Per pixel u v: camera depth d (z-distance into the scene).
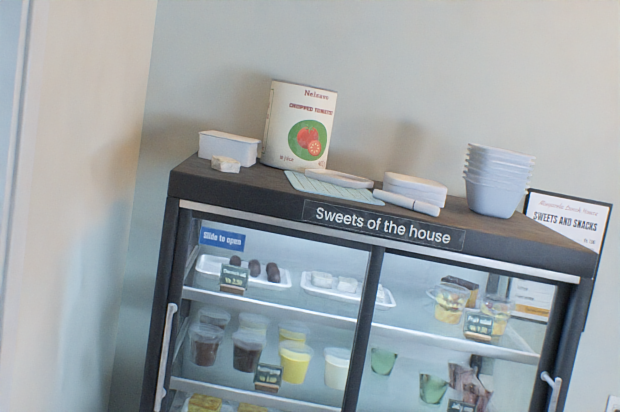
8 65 0.888
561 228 1.805
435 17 1.736
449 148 1.785
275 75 1.764
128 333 1.872
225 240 1.262
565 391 1.287
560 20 1.733
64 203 1.206
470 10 1.733
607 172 1.788
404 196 1.450
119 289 1.814
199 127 1.786
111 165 1.513
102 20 1.269
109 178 1.513
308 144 1.543
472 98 1.765
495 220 1.417
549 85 1.757
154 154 1.799
